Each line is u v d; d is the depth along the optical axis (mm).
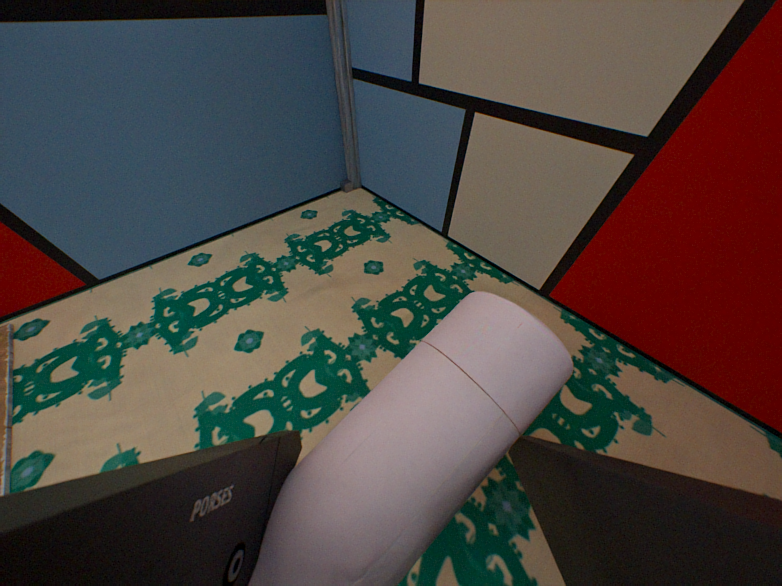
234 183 379
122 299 325
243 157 367
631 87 188
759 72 150
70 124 255
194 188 350
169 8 254
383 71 339
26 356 274
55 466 211
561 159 241
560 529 70
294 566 70
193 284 343
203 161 340
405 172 403
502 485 203
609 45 185
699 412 240
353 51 360
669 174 195
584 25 190
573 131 224
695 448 221
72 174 274
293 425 231
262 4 294
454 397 81
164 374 262
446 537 184
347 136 437
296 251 388
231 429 229
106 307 317
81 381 257
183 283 344
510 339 85
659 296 239
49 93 238
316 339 289
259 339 288
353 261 374
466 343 89
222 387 253
